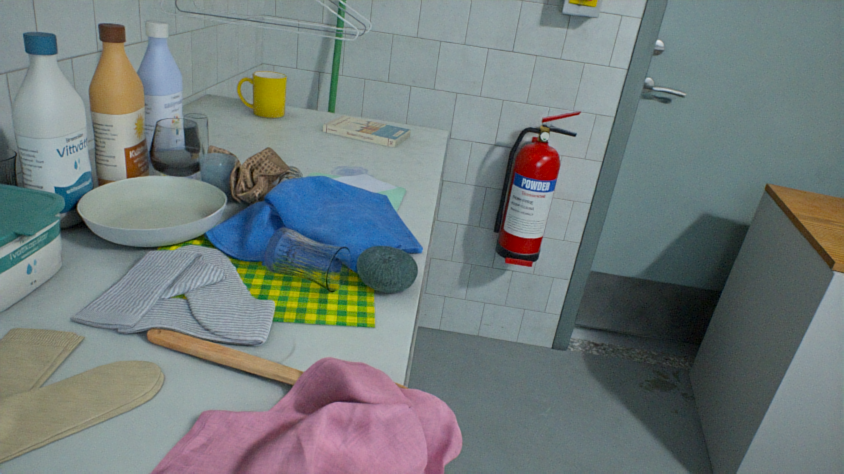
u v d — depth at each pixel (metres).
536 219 1.901
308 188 0.905
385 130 1.380
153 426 0.505
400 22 1.849
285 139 1.277
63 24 0.955
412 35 1.862
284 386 0.572
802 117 2.026
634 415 1.995
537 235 1.934
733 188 2.151
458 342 2.246
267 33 1.900
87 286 0.680
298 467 0.447
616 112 1.898
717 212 2.194
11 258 0.611
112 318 0.619
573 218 2.066
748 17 1.913
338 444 0.486
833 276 1.368
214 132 1.256
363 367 0.572
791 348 1.486
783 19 1.906
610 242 2.282
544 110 1.921
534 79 1.883
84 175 0.805
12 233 0.599
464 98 1.928
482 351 2.213
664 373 2.239
